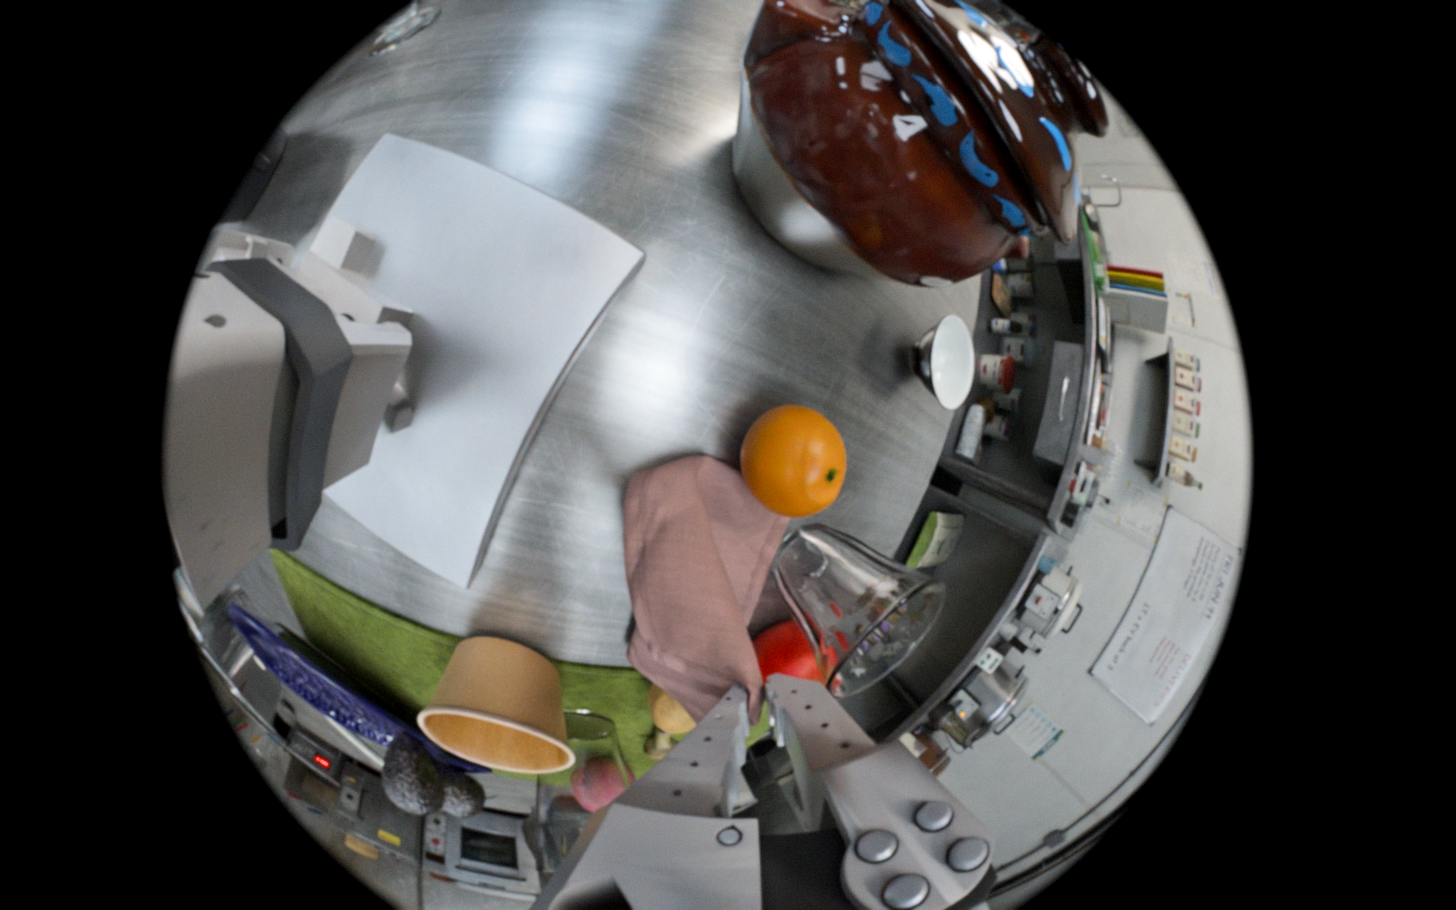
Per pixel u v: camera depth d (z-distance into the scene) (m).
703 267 0.122
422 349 0.081
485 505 0.109
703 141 0.097
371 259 0.056
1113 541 0.521
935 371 0.173
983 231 0.052
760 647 0.185
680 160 0.099
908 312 0.163
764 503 0.131
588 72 0.061
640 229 0.108
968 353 0.155
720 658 0.086
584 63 0.056
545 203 0.079
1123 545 0.455
